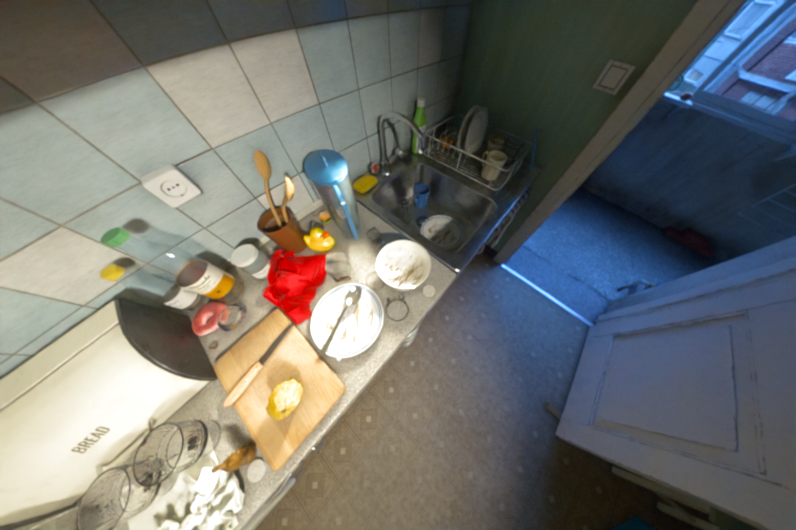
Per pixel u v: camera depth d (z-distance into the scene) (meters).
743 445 0.431
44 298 0.312
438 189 0.907
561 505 0.854
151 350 0.345
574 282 1.482
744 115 1.085
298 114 0.490
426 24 0.595
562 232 1.745
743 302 0.603
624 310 1.158
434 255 0.614
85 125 0.256
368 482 0.910
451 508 0.860
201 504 0.315
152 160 0.339
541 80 0.698
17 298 0.283
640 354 0.862
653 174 1.604
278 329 0.477
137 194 0.348
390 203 0.897
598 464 0.929
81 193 0.289
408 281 0.561
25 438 0.252
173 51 0.283
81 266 0.334
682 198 1.558
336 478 0.916
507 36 0.676
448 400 1.093
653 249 1.655
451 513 0.851
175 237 0.439
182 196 0.387
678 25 0.421
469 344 1.251
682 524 0.784
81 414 0.285
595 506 0.845
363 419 1.046
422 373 1.166
